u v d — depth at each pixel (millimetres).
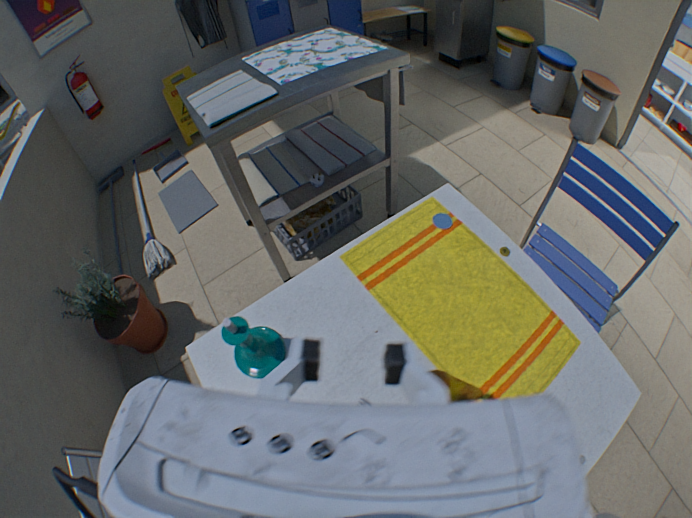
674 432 871
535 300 597
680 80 1725
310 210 1667
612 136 1884
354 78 870
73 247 1349
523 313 586
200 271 1588
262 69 914
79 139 1744
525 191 1700
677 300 1230
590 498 842
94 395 947
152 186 1997
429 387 142
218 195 1856
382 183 1786
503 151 1882
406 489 94
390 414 120
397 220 720
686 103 1657
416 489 94
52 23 983
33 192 1033
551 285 612
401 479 96
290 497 89
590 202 849
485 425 115
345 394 545
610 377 490
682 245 1410
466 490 93
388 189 1466
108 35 1345
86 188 1833
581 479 85
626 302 1289
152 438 95
